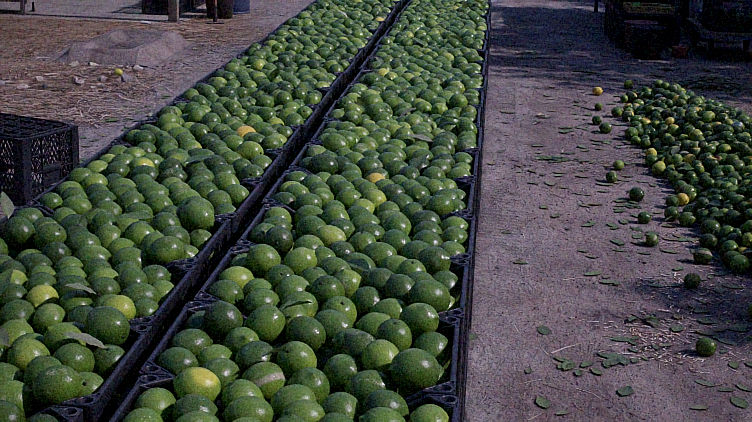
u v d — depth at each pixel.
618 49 10.377
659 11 10.544
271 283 2.560
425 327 2.294
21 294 2.417
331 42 5.895
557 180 5.902
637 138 6.700
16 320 2.256
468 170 3.571
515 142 6.691
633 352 3.801
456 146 3.863
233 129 3.993
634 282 4.460
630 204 5.494
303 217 2.971
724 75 9.194
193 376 1.991
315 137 3.893
